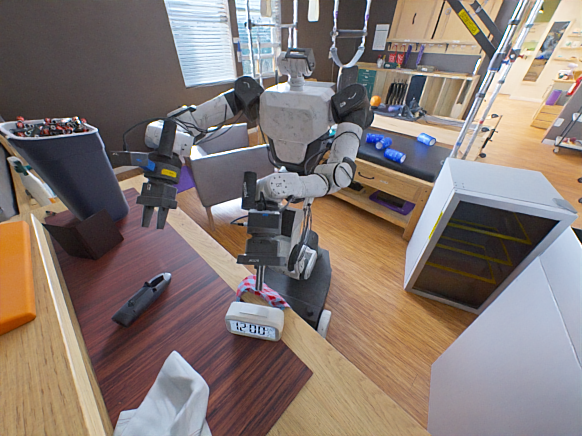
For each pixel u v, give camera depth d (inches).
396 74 199.94
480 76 165.37
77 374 7.99
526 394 23.88
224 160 72.43
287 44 161.23
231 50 137.98
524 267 48.37
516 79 277.33
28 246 12.08
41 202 41.13
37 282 10.68
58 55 89.65
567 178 119.47
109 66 101.28
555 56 235.28
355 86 30.43
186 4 113.05
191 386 18.24
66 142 27.03
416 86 179.68
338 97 31.34
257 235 22.68
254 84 35.10
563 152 146.10
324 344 22.04
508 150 148.07
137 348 21.57
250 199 22.43
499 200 43.20
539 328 25.12
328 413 18.03
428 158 76.88
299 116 31.87
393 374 50.08
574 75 174.47
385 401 18.64
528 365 24.89
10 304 9.17
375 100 148.58
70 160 27.97
